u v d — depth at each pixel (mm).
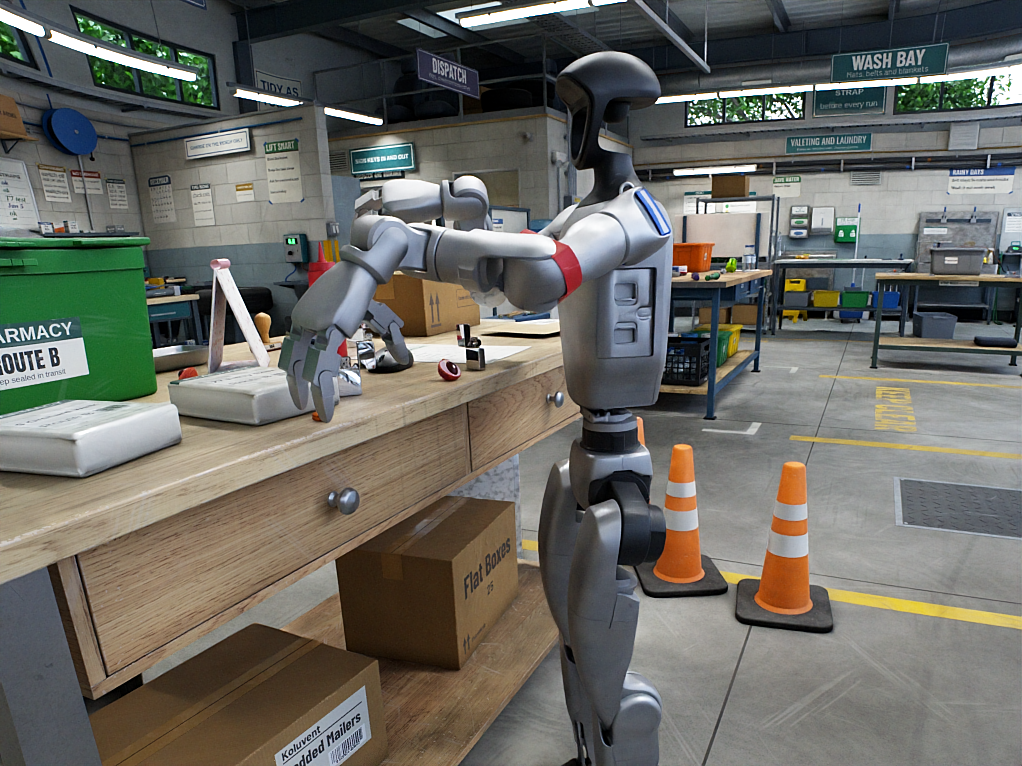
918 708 1640
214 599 719
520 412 1321
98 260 875
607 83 899
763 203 10583
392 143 9188
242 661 1186
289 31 8066
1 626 508
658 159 11012
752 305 8688
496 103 8773
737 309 8746
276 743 1000
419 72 6755
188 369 1009
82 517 524
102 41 5502
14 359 801
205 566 705
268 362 1233
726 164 10634
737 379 5757
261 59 8783
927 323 7858
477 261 740
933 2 9007
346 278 720
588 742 1387
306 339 751
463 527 1585
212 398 803
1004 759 1459
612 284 935
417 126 9015
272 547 786
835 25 9583
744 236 5903
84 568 586
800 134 10178
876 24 9224
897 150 9666
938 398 4902
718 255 6031
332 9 7811
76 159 6792
